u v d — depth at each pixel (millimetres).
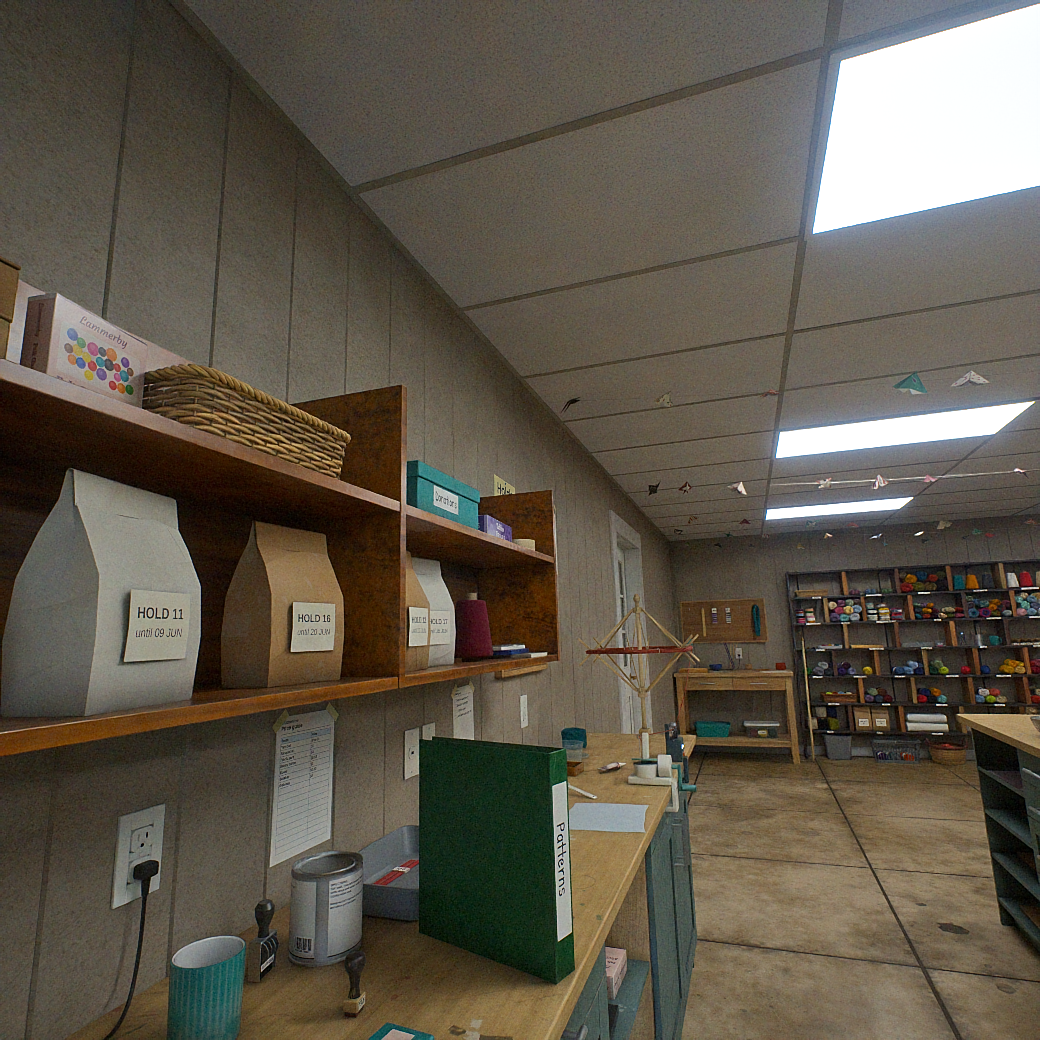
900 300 2109
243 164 1191
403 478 1120
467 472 2064
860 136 1383
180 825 937
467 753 987
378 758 1438
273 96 1249
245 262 1172
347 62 1180
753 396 2943
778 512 5896
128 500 700
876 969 2515
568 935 874
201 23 1093
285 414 879
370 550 1108
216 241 1109
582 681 3216
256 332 1184
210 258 1092
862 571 6827
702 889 3337
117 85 947
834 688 6795
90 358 673
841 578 6787
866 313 2190
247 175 1198
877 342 2417
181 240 1036
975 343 2452
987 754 2971
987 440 3766
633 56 1184
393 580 1083
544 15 1101
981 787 2958
